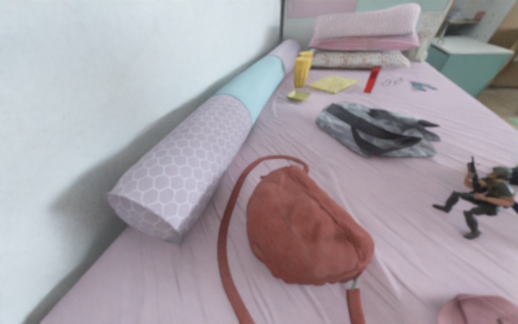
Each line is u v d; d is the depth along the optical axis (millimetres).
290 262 238
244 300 272
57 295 316
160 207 266
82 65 288
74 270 334
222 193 427
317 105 750
